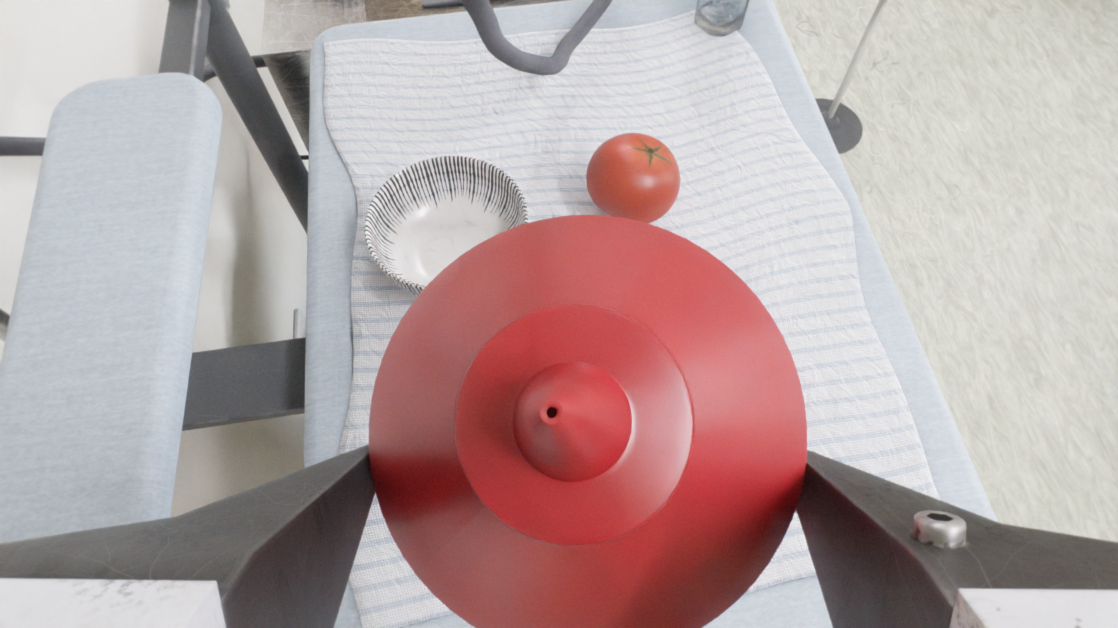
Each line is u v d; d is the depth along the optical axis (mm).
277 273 1039
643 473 100
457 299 126
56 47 569
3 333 411
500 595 116
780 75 579
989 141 1740
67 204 390
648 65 583
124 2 691
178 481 668
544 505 100
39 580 78
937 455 430
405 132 550
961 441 437
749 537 117
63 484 318
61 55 574
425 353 123
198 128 418
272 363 531
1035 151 1725
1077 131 1754
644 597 113
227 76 580
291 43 674
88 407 335
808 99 567
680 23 606
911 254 1587
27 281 367
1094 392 1432
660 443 101
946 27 1928
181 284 370
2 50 504
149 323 356
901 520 97
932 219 1631
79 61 599
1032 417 1407
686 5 619
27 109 522
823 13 1955
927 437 436
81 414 333
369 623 386
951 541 87
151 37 739
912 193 1666
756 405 117
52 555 86
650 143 481
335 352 463
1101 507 1324
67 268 371
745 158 537
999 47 1892
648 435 101
